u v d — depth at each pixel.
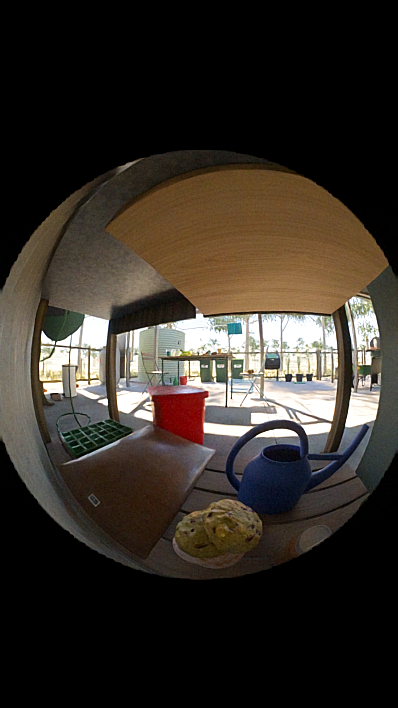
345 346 0.284
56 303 0.321
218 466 0.378
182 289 0.309
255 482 0.186
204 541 0.054
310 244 0.106
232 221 0.109
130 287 0.400
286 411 1.419
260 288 0.284
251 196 0.060
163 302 0.560
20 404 0.079
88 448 0.324
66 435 0.327
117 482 0.192
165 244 0.154
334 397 1.559
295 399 1.903
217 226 0.121
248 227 0.115
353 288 0.144
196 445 0.472
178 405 0.651
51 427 0.586
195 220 0.110
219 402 2.120
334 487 0.125
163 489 0.222
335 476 0.161
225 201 0.076
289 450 0.228
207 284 0.288
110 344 0.666
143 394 2.600
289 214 0.069
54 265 0.140
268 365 4.320
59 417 0.802
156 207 0.080
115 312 0.595
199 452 0.422
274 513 0.141
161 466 0.296
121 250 0.215
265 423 0.225
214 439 0.955
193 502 0.219
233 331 3.439
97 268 0.249
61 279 0.212
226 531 0.056
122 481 0.201
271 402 1.913
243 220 0.104
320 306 0.297
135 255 0.248
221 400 2.250
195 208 0.089
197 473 0.319
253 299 0.348
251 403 1.963
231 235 0.137
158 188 0.054
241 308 0.421
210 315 0.492
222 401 2.180
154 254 0.175
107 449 0.293
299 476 0.150
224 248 0.168
